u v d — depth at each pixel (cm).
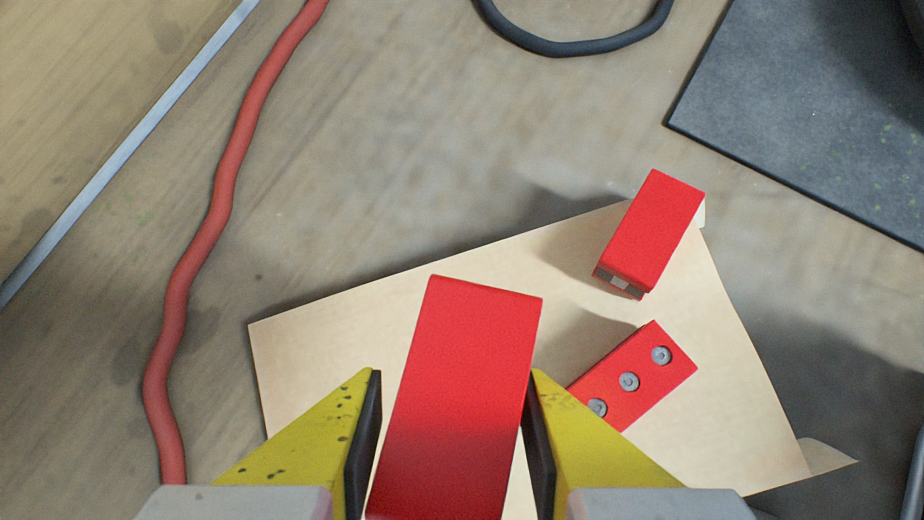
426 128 30.5
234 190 29.6
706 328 23.2
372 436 10.3
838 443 25.4
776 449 21.4
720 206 29.0
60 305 27.9
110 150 29.9
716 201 29.0
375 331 25.1
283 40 31.1
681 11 32.6
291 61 31.9
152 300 27.9
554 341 23.8
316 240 28.7
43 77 24.5
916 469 23.9
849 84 30.4
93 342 27.3
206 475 25.4
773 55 31.1
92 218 29.2
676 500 7.1
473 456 9.5
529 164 29.8
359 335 25.2
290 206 29.3
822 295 27.5
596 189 29.3
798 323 27.1
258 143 30.4
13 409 26.4
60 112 26.1
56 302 27.9
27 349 27.2
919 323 27.0
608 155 29.9
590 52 31.2
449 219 28.9
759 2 32.1
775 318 27.2
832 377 26.3
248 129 29.7
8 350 27.2
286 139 30.5
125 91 28.8
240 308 27.7
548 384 10.9
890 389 26.1
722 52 31.2
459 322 10.5
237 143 29.3
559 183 29.5
